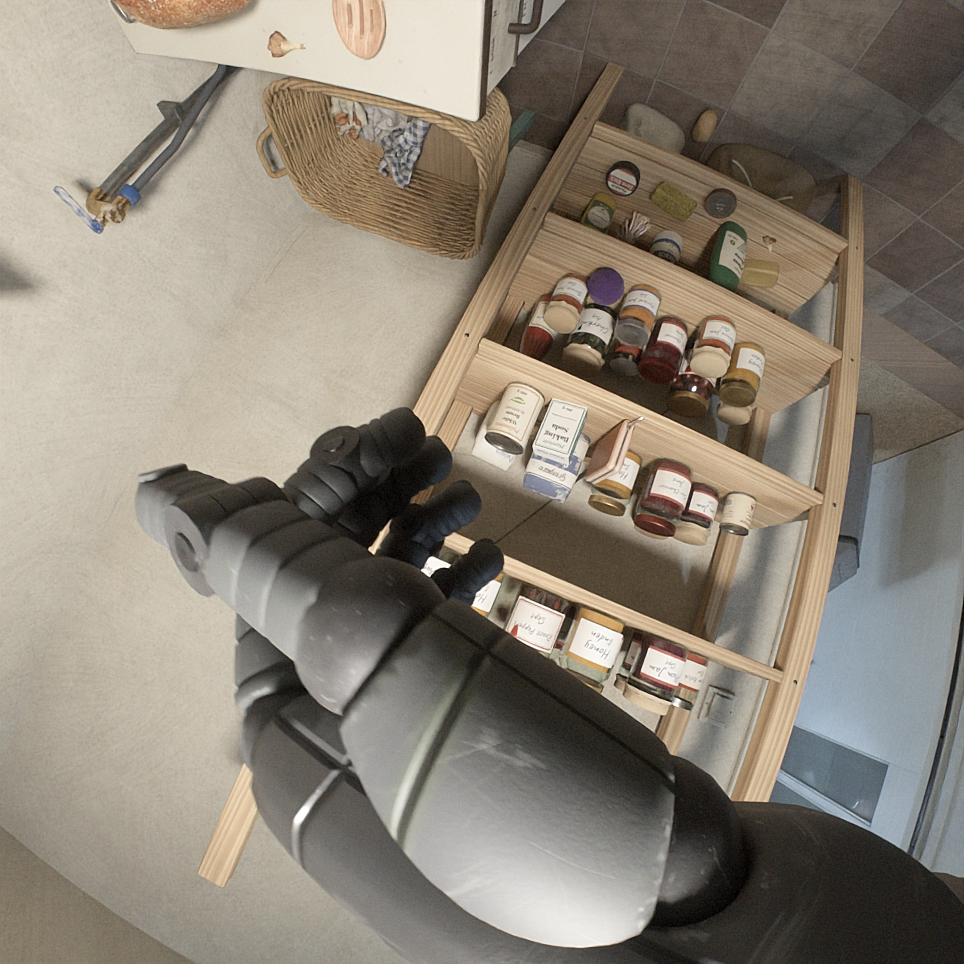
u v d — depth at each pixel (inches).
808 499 25.12
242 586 2.15
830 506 24.75
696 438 25.23
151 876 26.82
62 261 21.62
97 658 30.86
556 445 26.84
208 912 26.54
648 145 31.65
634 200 37.22
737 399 31.30
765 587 35.86
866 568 64.66
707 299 29.23
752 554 36.54
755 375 30.18
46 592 29.18
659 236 38.73
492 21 13.25
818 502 24.84
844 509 58.02
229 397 37.18
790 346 29.32
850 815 46.55
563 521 36.27
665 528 27.49
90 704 29.87
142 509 2.76
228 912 26.71
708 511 29.31
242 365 38.01
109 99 19.28
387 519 4.70
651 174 33.99
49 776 27.93
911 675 47.71
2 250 17.92
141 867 26.92
